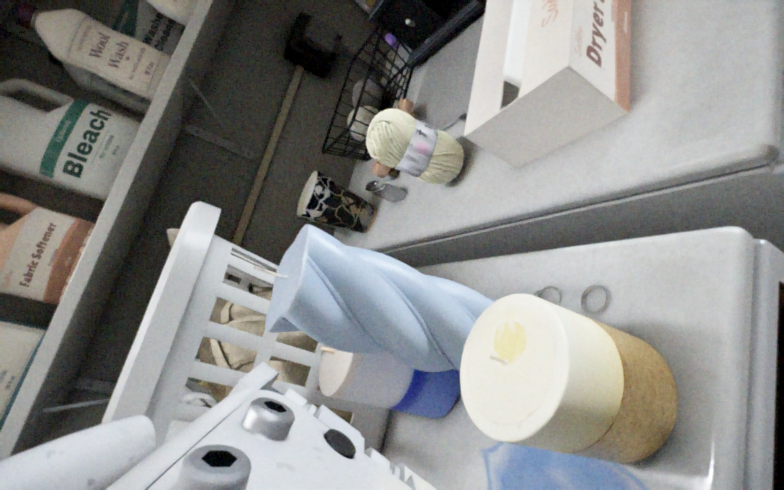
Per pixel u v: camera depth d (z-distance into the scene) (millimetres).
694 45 285
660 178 278
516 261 366
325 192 648
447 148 467
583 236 404
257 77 1022
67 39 637
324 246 246
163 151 794
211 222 351
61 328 561
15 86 651
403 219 602
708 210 300
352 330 257
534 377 195
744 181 257
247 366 493
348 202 671
